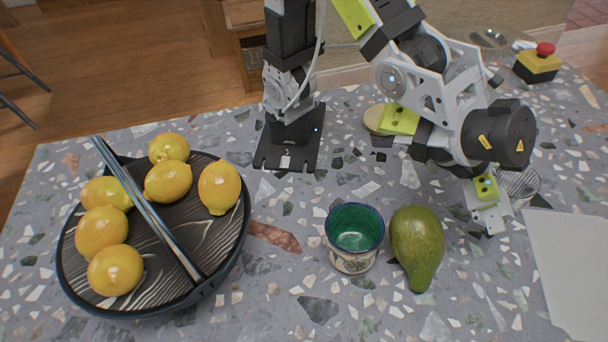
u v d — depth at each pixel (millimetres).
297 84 563
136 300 409
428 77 324
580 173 620
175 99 2019
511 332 455
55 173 689
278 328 474
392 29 346
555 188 601
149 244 458
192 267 421
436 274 512
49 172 692
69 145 741
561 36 2251
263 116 769
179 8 2829
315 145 687
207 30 2133
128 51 2415
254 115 773
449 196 602
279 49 503
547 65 755
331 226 513
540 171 628
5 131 1913
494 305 478
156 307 409
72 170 692
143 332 480
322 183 636
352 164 663
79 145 739
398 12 359
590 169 624
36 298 519
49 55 2444
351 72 1914
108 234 416
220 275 424
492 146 325
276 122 644
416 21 361
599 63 2036
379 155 674
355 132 720
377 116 722
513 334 453
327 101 792
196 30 2562
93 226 410
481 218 440
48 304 512
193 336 473
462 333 457
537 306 474
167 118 1908
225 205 458
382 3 352
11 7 3054
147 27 2639
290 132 663
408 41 364
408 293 496
